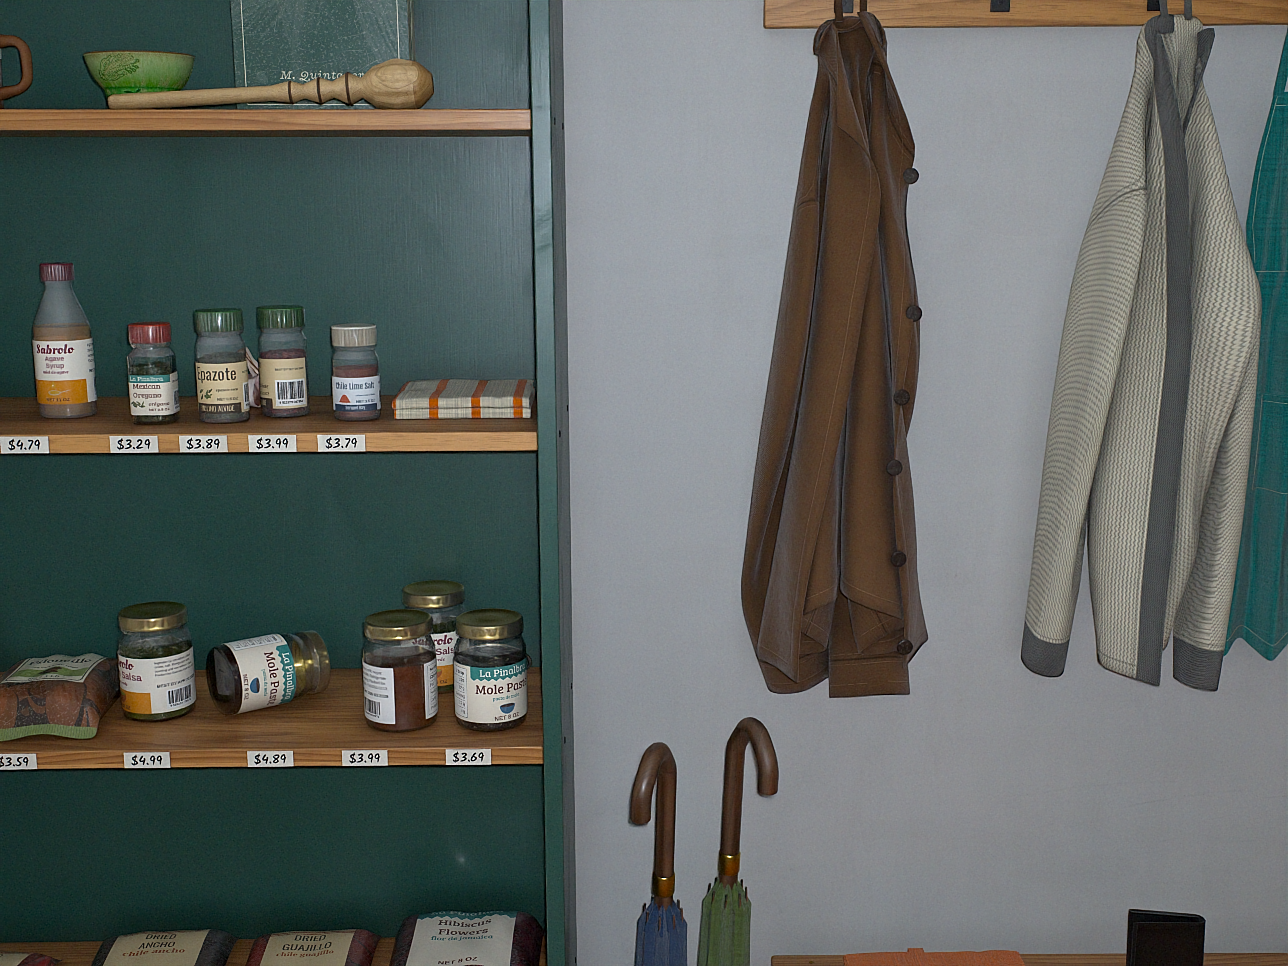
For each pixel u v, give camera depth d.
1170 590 1.784
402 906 1.959
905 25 1.754
